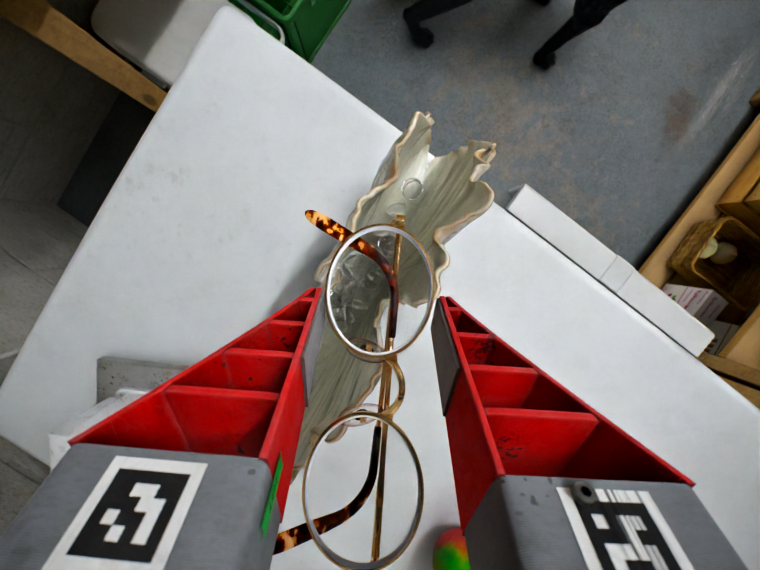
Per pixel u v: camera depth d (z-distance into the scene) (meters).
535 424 0.079
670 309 0.378
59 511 0.054
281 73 0.335
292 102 0.338
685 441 0.393
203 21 0.789
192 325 0.369
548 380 0.088
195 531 0.053
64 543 0.050
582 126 1.151
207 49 0.331
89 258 0.358
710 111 1.146
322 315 0.124
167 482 0.059
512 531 0.057
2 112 0.852
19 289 0.725
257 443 0.088
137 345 0.372
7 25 0.752
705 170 1.174
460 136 1.153
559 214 0.363
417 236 0.285
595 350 0.377
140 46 0.795
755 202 0.971
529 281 0.365
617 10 1.100
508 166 1.168
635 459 0.072
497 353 0.103
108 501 0.055
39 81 0.886
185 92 0.336
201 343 0.372
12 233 0.879
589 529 0.056
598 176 1.175
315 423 0.255
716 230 0.997
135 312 0.367
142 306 0.366
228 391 0.078
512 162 1.166
